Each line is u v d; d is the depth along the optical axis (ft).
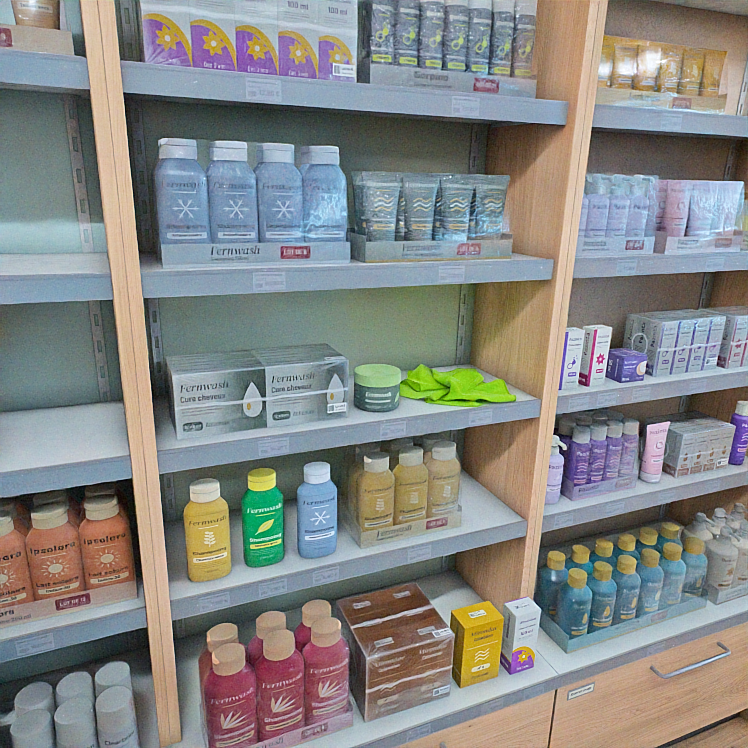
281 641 3.565
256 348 4.187
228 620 4.733
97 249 3.630
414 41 3.285
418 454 4.012
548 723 4.485
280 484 4.566
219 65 2.945
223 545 3.642
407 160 4.221
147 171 3.614
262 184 3.204
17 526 3.313
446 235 3.716
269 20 2.974
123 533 3.389
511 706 4.263
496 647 4.229
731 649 5.180
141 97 3.392
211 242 3.208
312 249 3.385
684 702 5.132
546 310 3.991
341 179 3.351
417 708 4.049
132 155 3.560
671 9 4.697
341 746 3.767
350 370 4.518
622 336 5.487
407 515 4.112
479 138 4.384
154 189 3.155
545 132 3.835
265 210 3.241
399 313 4.540
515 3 3.500
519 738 4.402
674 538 5.157
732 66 5.085
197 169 3.055
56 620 3.330
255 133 3.786
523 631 4.261
